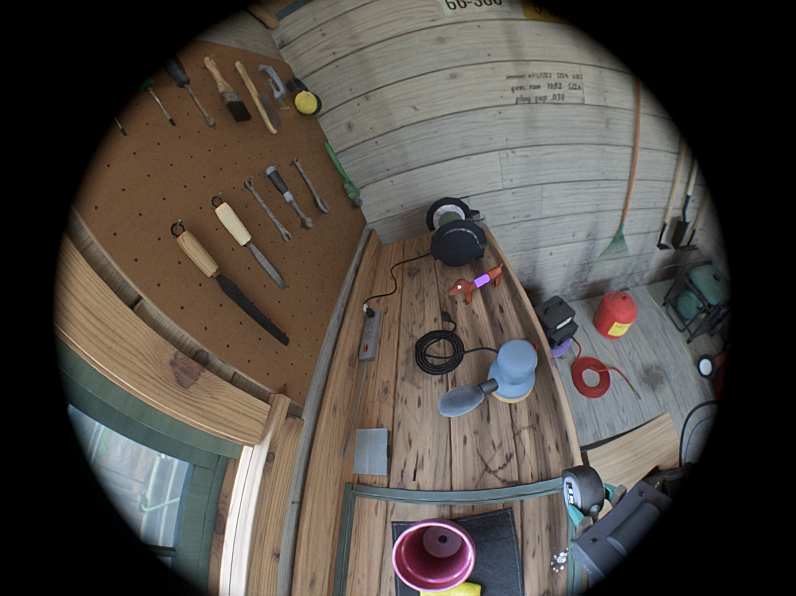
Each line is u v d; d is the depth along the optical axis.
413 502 0.355
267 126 0.377
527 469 0.326
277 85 0.385
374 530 0.334
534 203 0.904
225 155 0.286
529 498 0.282
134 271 0.148
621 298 0.950
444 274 0.836
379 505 0.376
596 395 0.916
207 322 0.259
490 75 0.484
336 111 0.665
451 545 0.261
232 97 0.237
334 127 0.724
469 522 0.292
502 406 0.444
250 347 0.334
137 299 0.164
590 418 0.861
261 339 0.362
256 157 0.371
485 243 0.699
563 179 0.764
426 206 1.018
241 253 0.339
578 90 0.400
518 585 0.150
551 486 0.272
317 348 0.525
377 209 1.046
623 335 1.034
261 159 0.387
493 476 0.346
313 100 0.500
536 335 0.523
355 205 0.871
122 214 0.121
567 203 0.854
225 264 0.303
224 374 0.288
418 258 0.967
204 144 0.233
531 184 0.832
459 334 0.628
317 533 0.301
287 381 0.403
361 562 0.278
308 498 0.330
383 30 0.374
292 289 0.472
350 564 0.277
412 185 0.933
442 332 0.647
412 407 0.528
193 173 0.225
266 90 0.366
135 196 0.134
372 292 0.918
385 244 1.211
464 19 0.298
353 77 0.546
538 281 1.302
